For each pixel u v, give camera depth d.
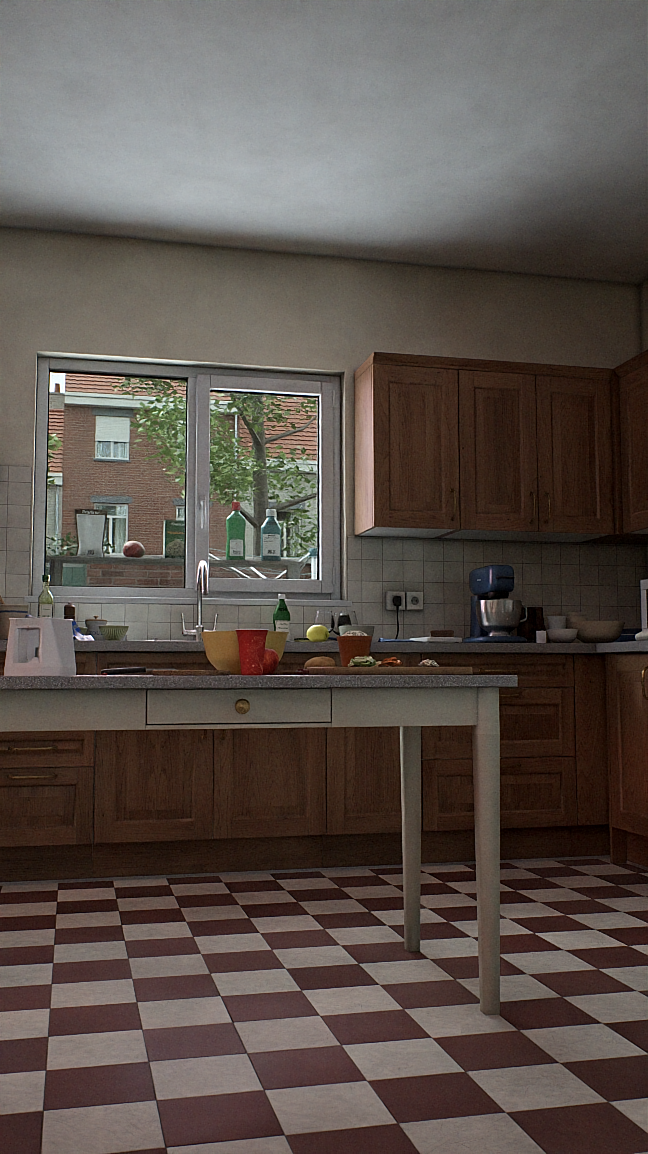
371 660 2.586
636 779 4.218
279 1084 2.038
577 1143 1.779
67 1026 2.374
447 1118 1.883
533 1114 1.896
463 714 2.503
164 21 3.215
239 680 2.341
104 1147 1.767
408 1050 2.219
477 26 3.242
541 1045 2.248
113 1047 2.239
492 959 2.460
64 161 4.092
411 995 2.599
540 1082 2.045
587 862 4.425
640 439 4.725
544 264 5.129
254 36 3.291
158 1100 1.961
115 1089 2.013
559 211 4.541
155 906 3.599
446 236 4.799
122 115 3.756
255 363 4.899
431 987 2.665
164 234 4.773
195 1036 2.307
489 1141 1.787
